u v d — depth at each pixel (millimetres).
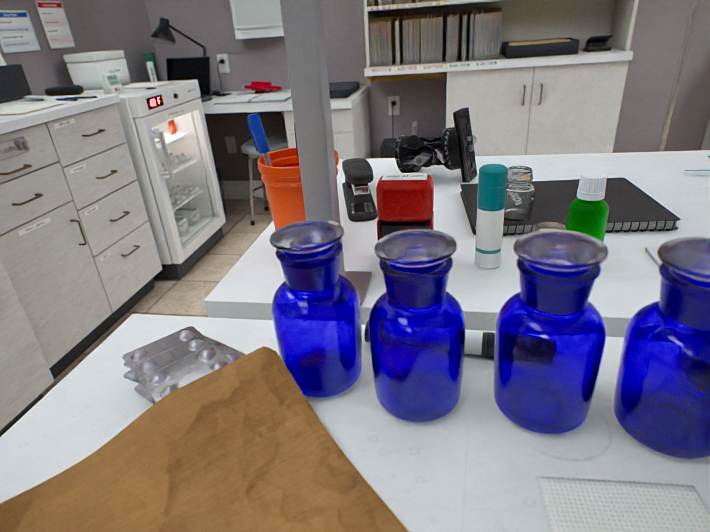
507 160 796
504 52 2711
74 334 1865
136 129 2173
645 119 2904
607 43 2589
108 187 2027
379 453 284
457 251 512
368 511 250
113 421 323
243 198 3609
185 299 2344
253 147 2900
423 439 291
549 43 2535
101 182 1986
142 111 2131
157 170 2246
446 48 2696
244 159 3482
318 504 256
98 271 1983
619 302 407
